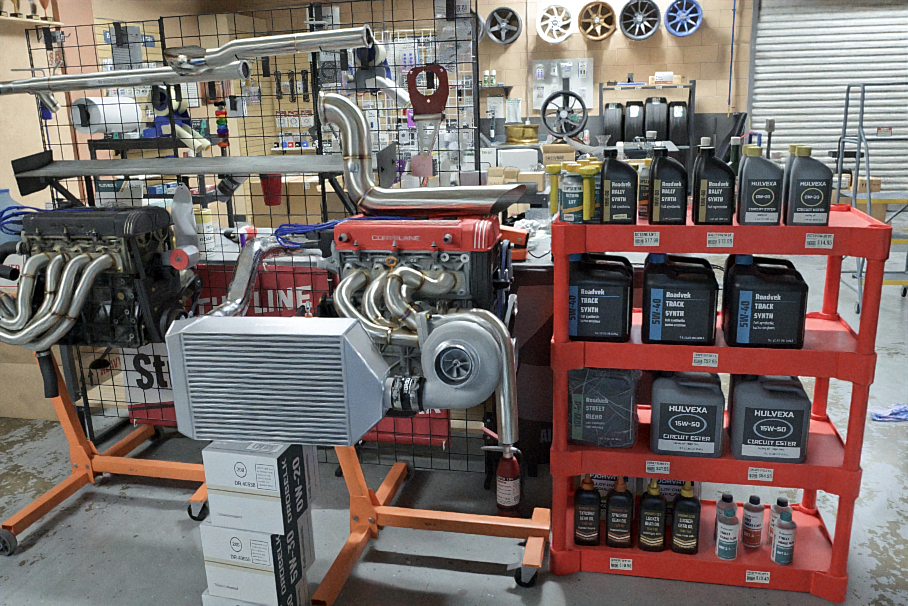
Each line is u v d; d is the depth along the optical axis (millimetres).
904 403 3648
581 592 2388
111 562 2620
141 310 2746
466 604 2350
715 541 2509
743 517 2473
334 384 1911
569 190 2200
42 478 3233
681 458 2312
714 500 2733
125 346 2744
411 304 2089
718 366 2213
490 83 9769
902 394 3809
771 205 2082
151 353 3323
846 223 2161
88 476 3074
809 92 9107
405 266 2232
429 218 2349
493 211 2351
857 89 8979
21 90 2998
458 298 2277
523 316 2882
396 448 3417
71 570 2580
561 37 9422
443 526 2561
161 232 2813
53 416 3822
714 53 9270
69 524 2868
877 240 1998
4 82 2989
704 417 2286
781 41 9025
